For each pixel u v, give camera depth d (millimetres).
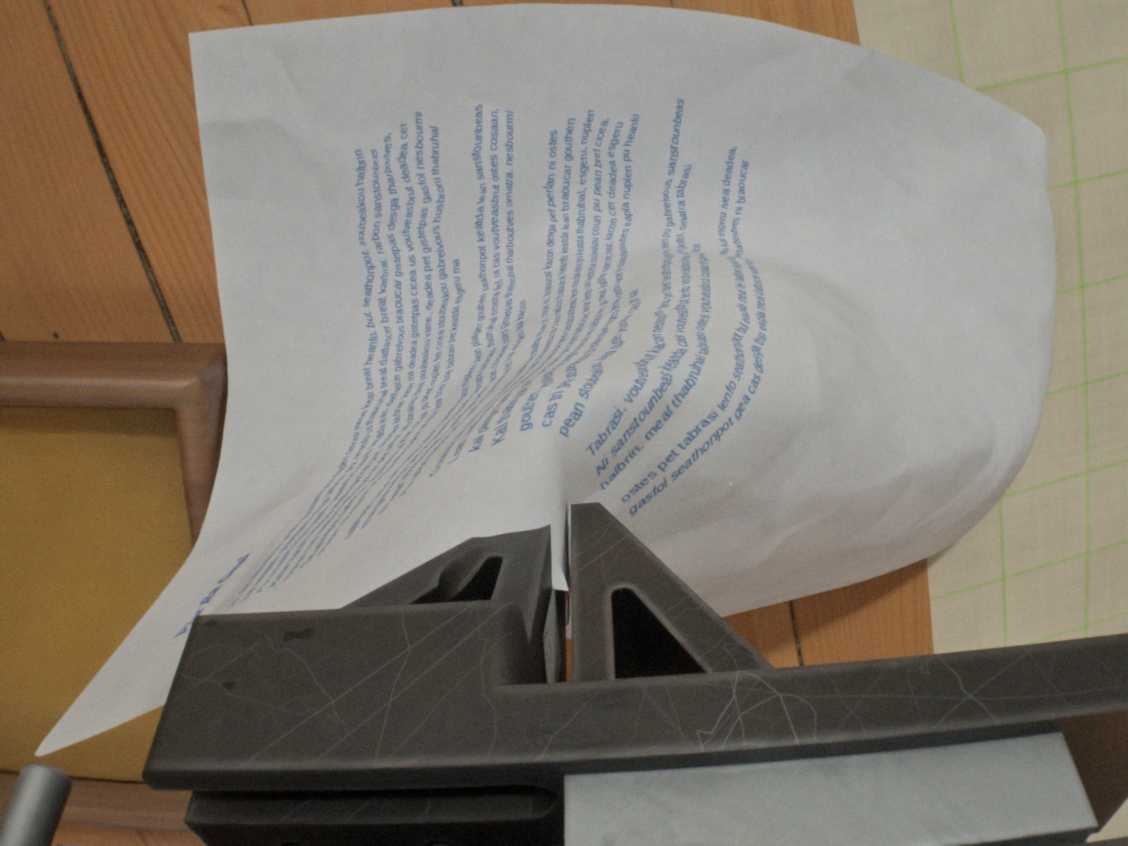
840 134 228
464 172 227
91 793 271
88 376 211
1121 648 66
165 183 225
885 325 214
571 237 230
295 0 209
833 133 228
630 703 68
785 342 165
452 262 233
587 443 129
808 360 165
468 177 228
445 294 231
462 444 132
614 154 228
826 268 224
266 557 168
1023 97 229
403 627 76
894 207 232
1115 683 64
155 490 235
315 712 70
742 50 219
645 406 135
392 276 232
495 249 233
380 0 211
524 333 204
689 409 142
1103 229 245
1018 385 226
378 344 228
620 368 139
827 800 63
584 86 221
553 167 228
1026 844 60
